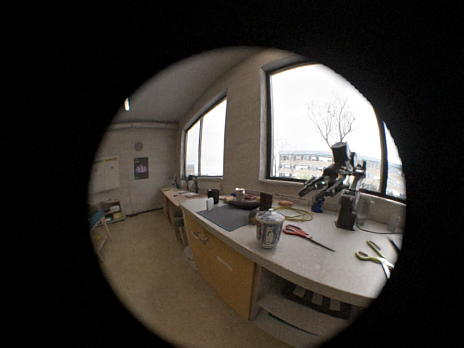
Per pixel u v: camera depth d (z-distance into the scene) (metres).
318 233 0.360
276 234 0.272
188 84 1.124
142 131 1.967
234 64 0.814
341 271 0.172
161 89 0.986
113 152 1.447
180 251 1.351
